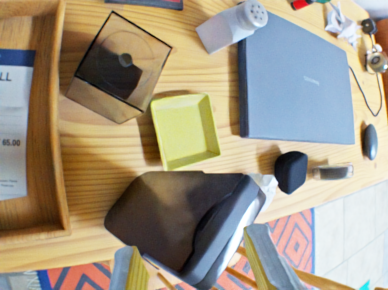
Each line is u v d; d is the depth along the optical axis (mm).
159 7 349
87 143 293
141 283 135
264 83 446
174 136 361
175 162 355
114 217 277
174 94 371
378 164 766
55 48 232
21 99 235
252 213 187
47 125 258
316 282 580
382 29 913
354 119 681
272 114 452
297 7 545
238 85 443
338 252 1954
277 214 478
